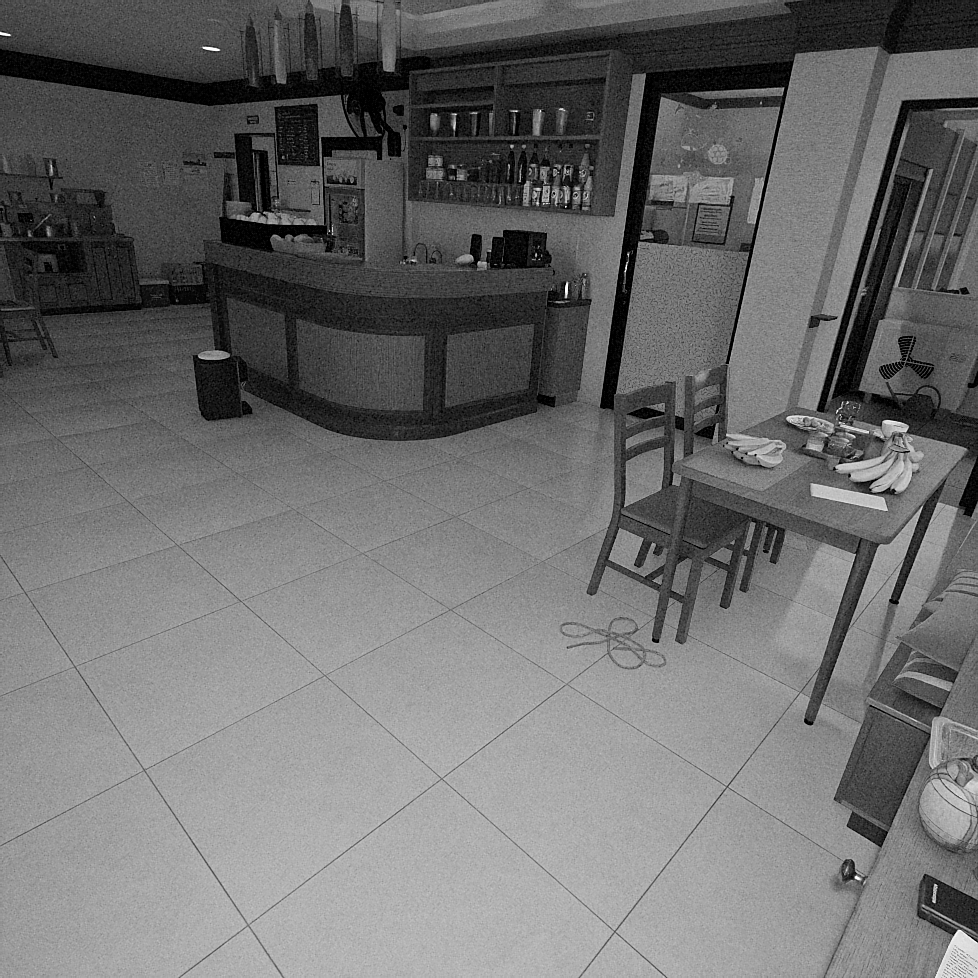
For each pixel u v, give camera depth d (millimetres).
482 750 2003
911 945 699
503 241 4390
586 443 4645
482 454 4314
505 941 1491
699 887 1641
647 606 2787
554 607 2735
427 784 1874
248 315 4969
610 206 4895
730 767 2004
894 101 3620
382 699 2176
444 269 4180
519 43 4975
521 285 4608
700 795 1900
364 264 4147
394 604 2681
